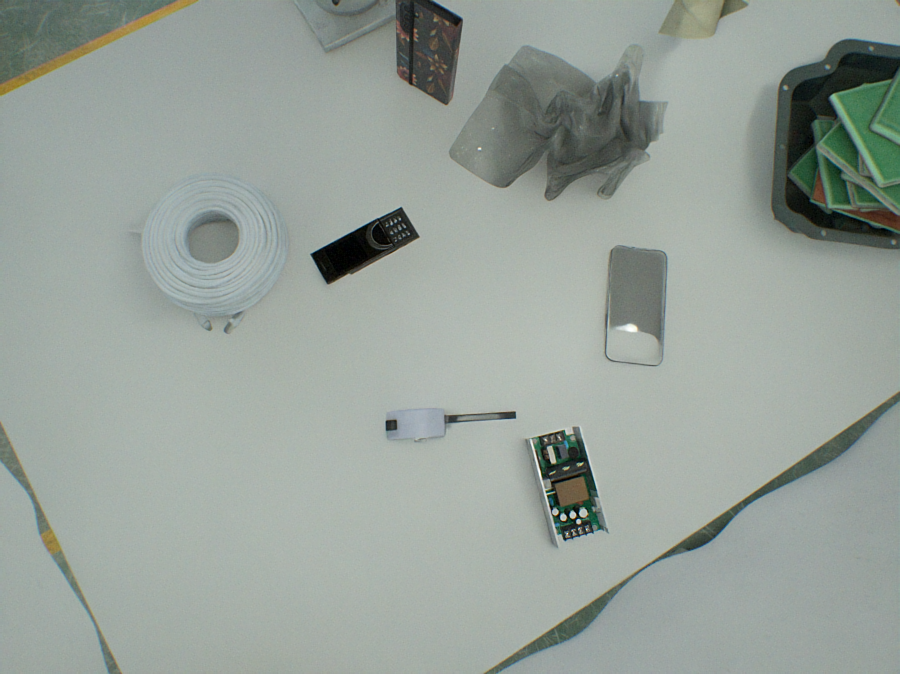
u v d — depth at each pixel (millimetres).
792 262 799
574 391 754
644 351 768
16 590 605
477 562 713
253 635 686
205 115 793
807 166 802
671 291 783
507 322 765
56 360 729
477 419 740
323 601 697
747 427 757
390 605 700
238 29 817
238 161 784
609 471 739
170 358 736
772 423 760
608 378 759
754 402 763
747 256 797
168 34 811
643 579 697
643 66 838
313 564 703
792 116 803
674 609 594
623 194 803
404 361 750
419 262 773
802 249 803
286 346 746
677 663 517
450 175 796
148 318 743
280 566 701
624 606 674
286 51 815
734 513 1623
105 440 715
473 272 774
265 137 792
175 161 780
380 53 821
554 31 841
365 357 748
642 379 761
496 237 784
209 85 801
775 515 672
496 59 829
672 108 829
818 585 519
